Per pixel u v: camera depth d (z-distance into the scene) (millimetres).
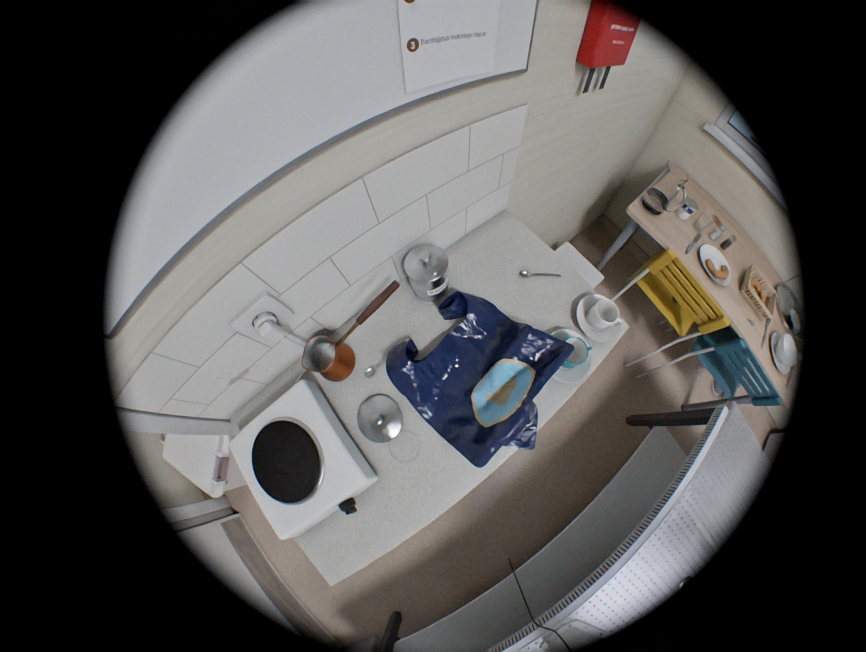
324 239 358
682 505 532
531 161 580
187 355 292
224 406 440
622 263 1667
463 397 506
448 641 712
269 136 192
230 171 187
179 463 881
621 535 882
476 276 605
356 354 541
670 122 925
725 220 919
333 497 378
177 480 924
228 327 329
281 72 151
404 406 504
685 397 1321
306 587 952
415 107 289
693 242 842
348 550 395
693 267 808
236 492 1134
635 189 1381
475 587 995
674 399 1322
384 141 304
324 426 423
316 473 382
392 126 293
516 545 1081
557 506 1149
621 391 1358
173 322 248
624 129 784
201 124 135
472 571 1032
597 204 1406
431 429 488
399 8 158
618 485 975
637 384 1368
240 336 360
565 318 566
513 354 469
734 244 865
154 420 287
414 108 289
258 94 153
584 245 1716
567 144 620
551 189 792
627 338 1472
